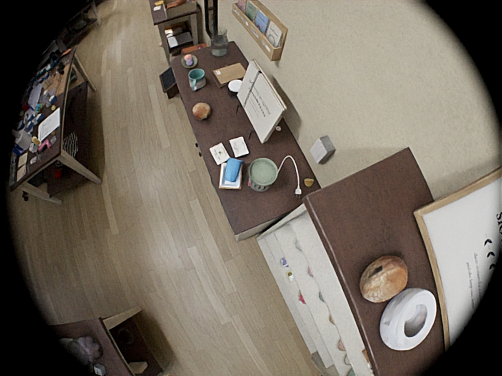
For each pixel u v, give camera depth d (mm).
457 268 340
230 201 1047
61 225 1690
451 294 352
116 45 2468
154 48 2458
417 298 330
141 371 1092
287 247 1110
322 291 733
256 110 1027
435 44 282
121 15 2768
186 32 2280
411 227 436
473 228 298
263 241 1785
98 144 1989
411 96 428
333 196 438
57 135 1149
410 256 416
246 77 1008
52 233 1644
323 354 1234
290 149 1154
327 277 750
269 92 890
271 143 1153
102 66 2323
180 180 1972
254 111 1046
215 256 1816
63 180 1599
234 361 1541
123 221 1806
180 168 2004
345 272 396
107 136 2025
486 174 260
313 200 431
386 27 380
